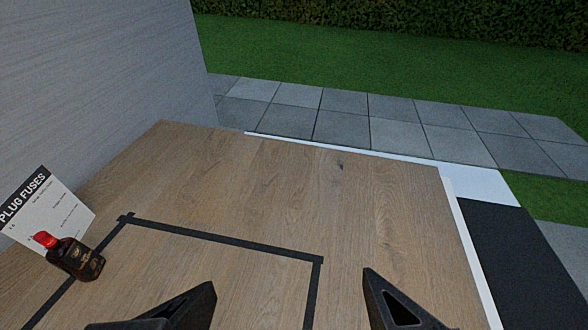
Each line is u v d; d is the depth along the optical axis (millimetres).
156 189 734
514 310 1282
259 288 541
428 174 846
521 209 1798
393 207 730
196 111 1449
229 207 699
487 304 544
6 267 547
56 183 543
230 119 2486
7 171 619
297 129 2418
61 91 712
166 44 1110
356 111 2734
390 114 2727
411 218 704
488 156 2253
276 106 2731
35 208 494
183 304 110
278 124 2466
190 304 109
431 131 2515
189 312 106
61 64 701
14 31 589
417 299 542
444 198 767
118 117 919
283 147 915
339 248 623
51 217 528
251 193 742
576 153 2360
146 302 510
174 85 1212
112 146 913
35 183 496
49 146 704
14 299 501
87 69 776
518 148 2371
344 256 607
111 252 584
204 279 550
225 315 500
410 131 2492
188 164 821
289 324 494
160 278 546
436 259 614
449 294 553
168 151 865
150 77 1046
